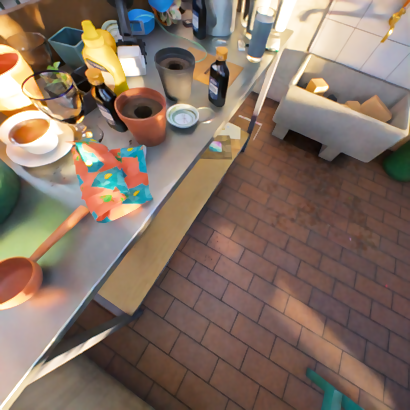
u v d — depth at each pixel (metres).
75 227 0.374
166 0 0.643
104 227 0.379
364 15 1.140
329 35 1.285
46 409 0.579
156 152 0.471
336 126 1.263
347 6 1.145
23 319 0.304
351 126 1.216
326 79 1.468
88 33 0.359
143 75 0.598
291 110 1.330
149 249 0.933
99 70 0.374
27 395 0.584
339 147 1.370
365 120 1.149
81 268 0.343
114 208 0.381
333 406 0.701
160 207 0.425
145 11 0.690
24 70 0.392
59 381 0.691
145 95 0.439
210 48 0.698
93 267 0.346
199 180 1.131
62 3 0.513
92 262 0.349
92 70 0.372
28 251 0.348
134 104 0.427
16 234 0.359
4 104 0.402
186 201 1.063
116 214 0.382
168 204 1.046
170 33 0.713
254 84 0.643
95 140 0.435
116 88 0.438
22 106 0.422
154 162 0.457
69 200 0.397
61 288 0.327
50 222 0.374
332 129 1.292
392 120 1.293
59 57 0.565
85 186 0.384
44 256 0.347
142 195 0.391
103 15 0.614
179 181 0.453
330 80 1.460
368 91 1.397
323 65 1.408
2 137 0.381
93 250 0.358
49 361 0.358
